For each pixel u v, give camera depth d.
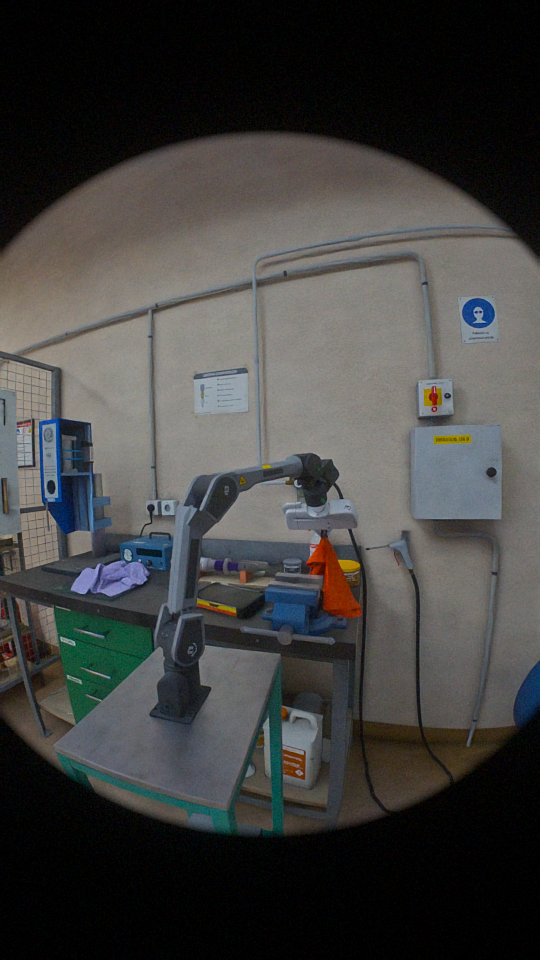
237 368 1.455
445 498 1.078
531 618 1.108
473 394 1.150
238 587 1.042
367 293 1.254
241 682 0.596
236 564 1.181
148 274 1.596
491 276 1.091
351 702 1.326
